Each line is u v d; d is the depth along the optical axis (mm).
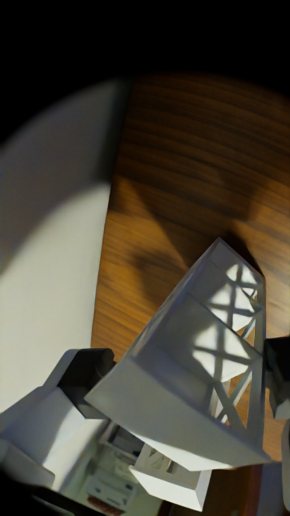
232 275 111
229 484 682
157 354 73
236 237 106
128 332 173
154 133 92
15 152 66
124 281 146
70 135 85
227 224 104
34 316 126
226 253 106
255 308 87
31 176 79
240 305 88
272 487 1754
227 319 94
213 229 108
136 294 148
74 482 678
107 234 130
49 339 154
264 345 62
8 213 78
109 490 748
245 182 91
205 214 105
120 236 128
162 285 137
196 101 79
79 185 108
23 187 78
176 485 69
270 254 105
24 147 68
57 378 57
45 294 127
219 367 71
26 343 130
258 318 83
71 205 111
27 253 99
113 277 147
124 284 147
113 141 113
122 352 191
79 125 85
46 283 123
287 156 80
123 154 101
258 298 97
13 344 118
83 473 818
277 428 178
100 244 159
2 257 86
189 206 105
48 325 145
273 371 58
